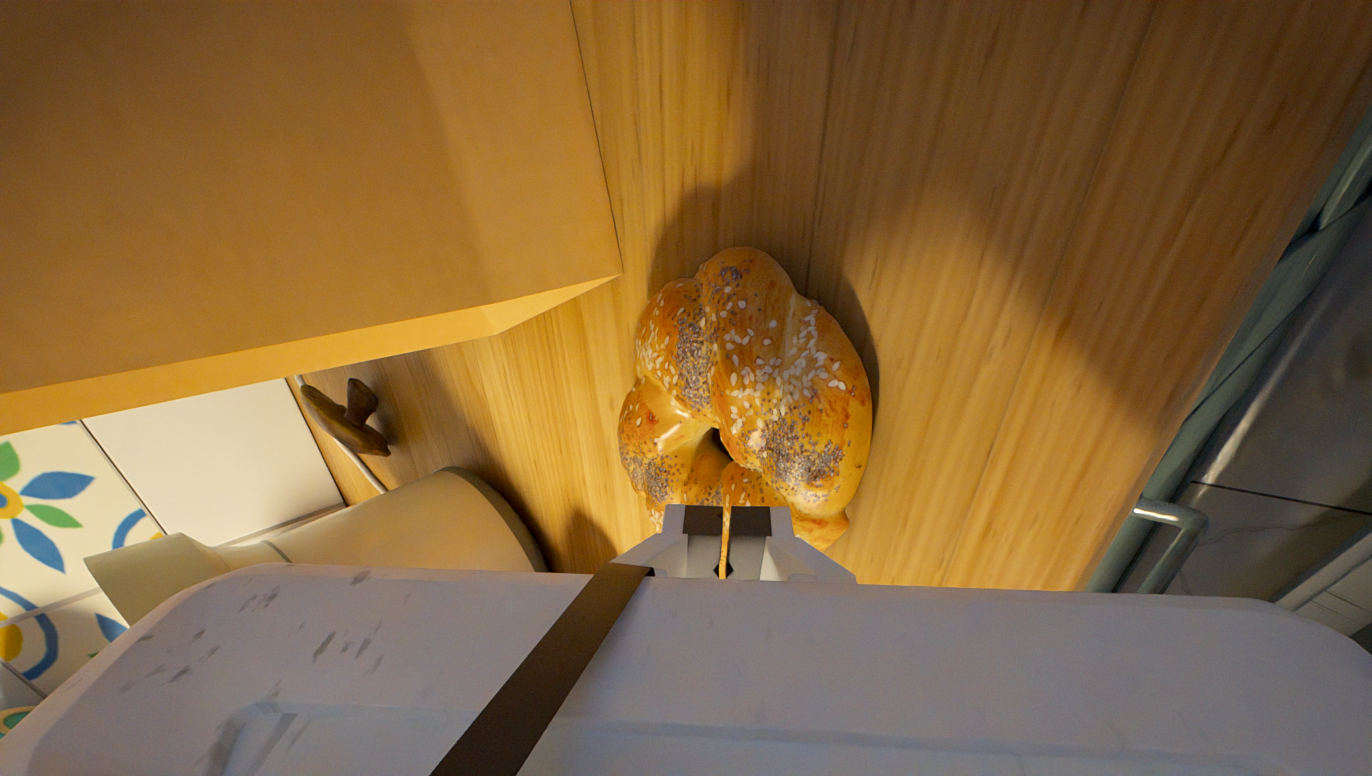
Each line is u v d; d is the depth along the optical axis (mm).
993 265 117
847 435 145
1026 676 78
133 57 110
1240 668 79
